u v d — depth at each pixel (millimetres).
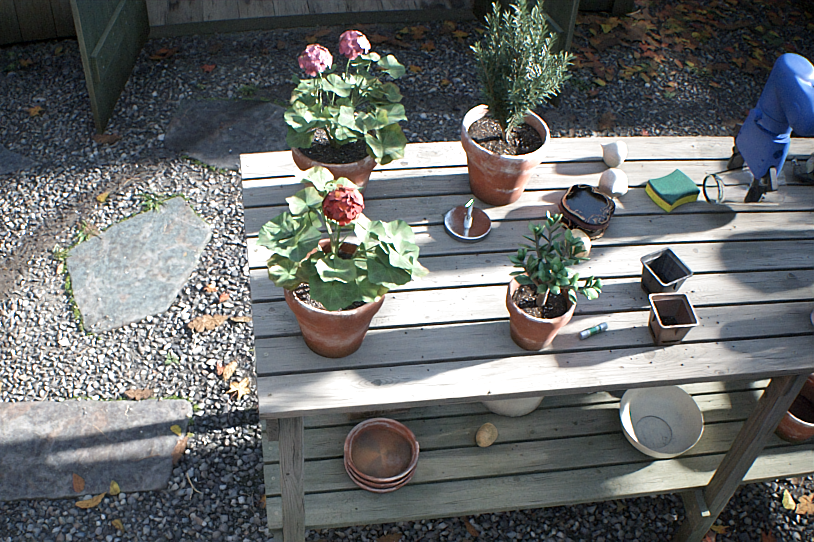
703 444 2006
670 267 1581
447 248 1669
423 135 3065
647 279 1571
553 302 1486
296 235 1348
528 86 1553
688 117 3128
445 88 3217
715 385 2096
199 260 2773
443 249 1668
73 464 2378
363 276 1367
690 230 1688
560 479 1970
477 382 1502
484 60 1486
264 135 3076
